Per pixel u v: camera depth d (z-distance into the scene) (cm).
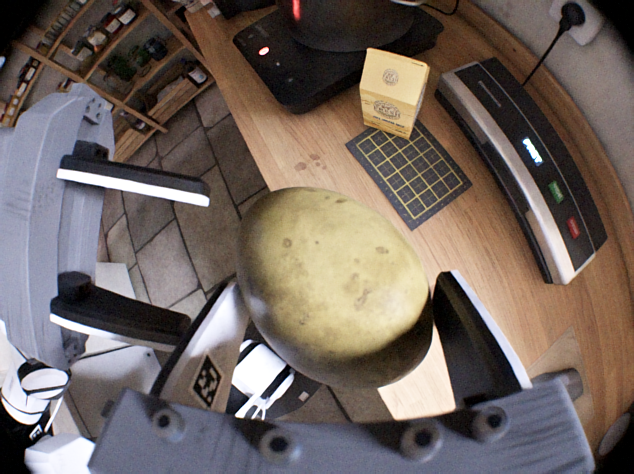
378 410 115.9
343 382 8.0
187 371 5.9
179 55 135.1
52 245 6.2
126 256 164.9
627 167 19.9
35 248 5.2
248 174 144.3
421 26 33.7
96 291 8.5
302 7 27.5
